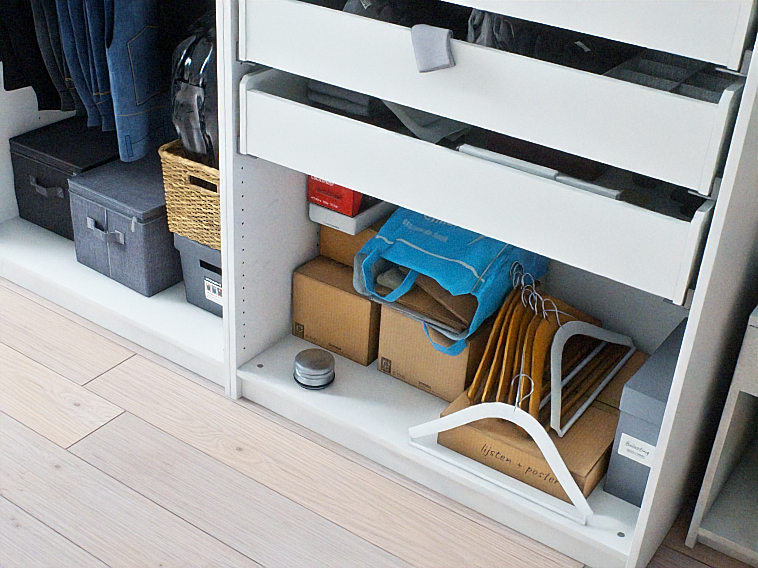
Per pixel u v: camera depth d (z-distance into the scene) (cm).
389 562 195.5
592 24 152.5
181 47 223.2
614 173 202.3
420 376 228.5
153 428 226.6
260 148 202.2
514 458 203.1
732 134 153.1
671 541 204.7
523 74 162.5
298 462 219.5
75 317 264.2
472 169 175.3
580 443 203.2
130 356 250.3
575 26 154.2
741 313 193.1
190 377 244.2
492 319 223.5
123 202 250.4
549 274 242.8
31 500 204.4
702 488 196.3
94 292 258.6
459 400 213.6
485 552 199.3
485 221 178.0
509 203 173.7
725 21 141.2
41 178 277.6
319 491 211.9
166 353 249.2
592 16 152.0
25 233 283.9
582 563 198.1
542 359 211.4
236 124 204.2
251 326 232.5
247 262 223.0
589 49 162.9
